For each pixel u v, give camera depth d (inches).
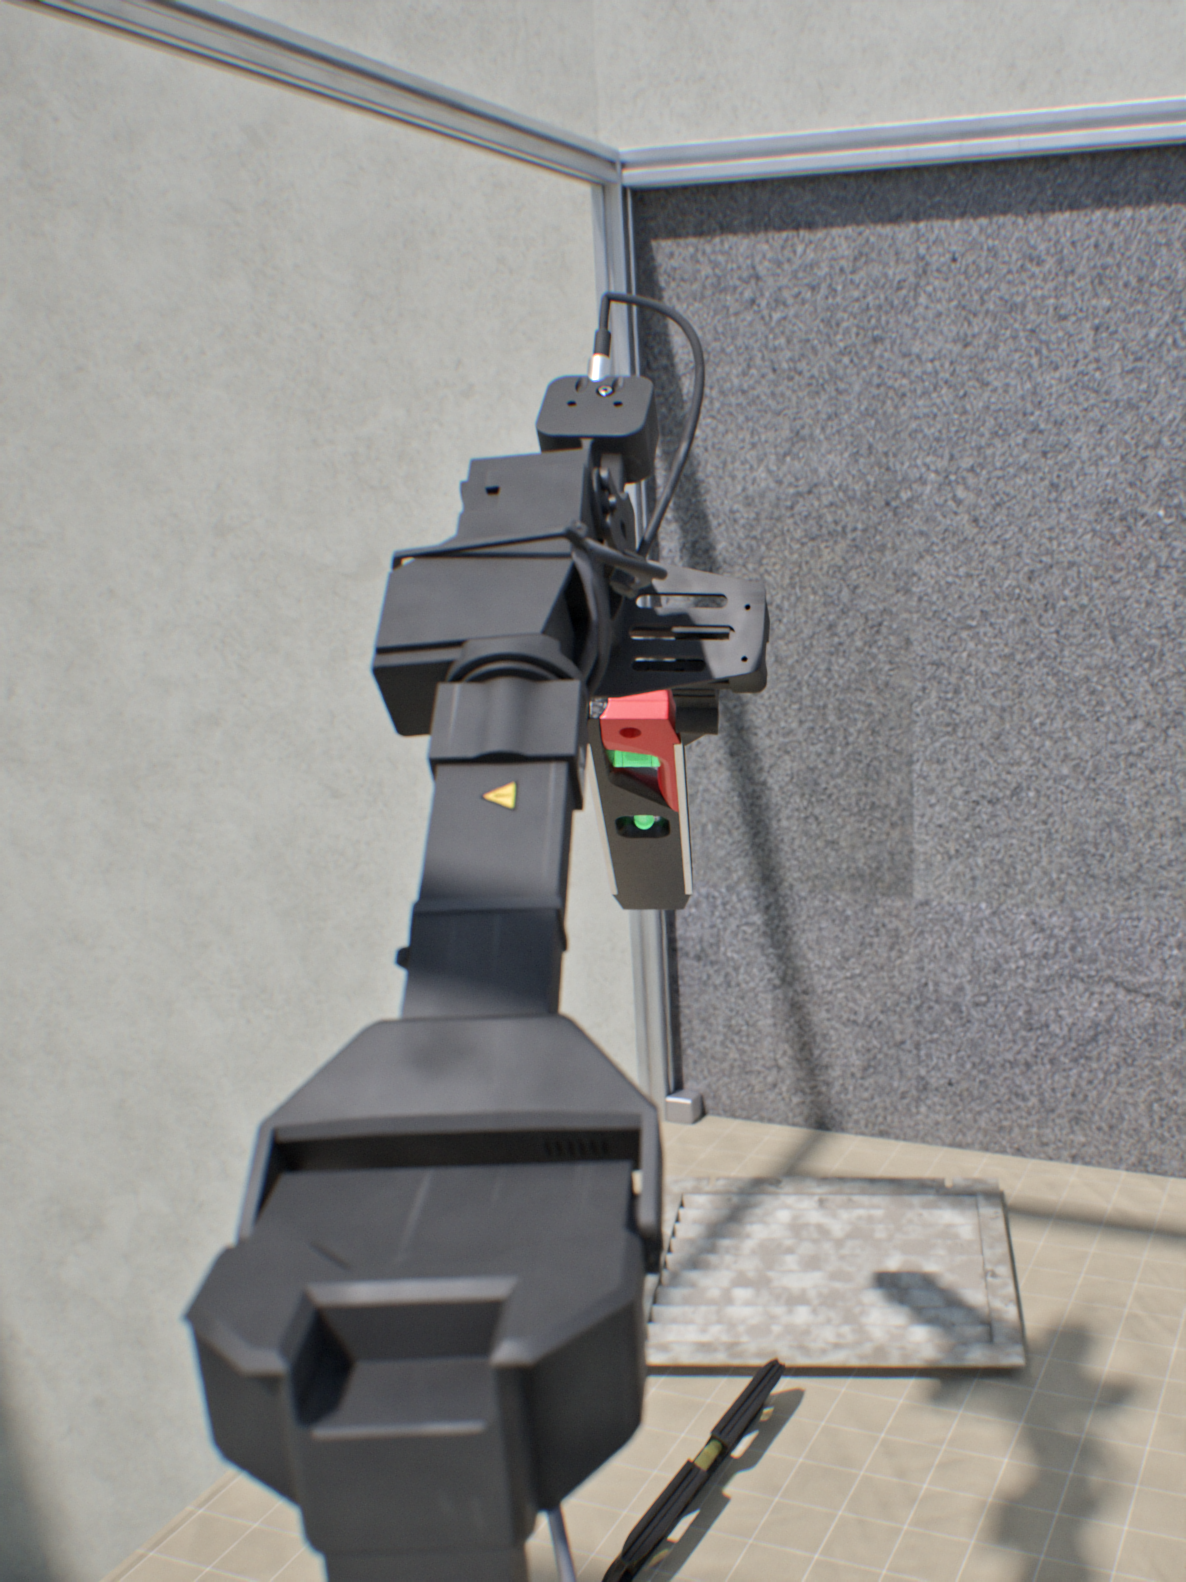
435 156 59.47
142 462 67.47
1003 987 59.21
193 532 67.55
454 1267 13.73
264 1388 13.60
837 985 61.59
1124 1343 47.94
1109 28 50.77
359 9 58.94
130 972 75.37
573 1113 15.79
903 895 59.63
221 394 65.29
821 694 58.64
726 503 57.95
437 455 62.75
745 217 54.95
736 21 54.55
